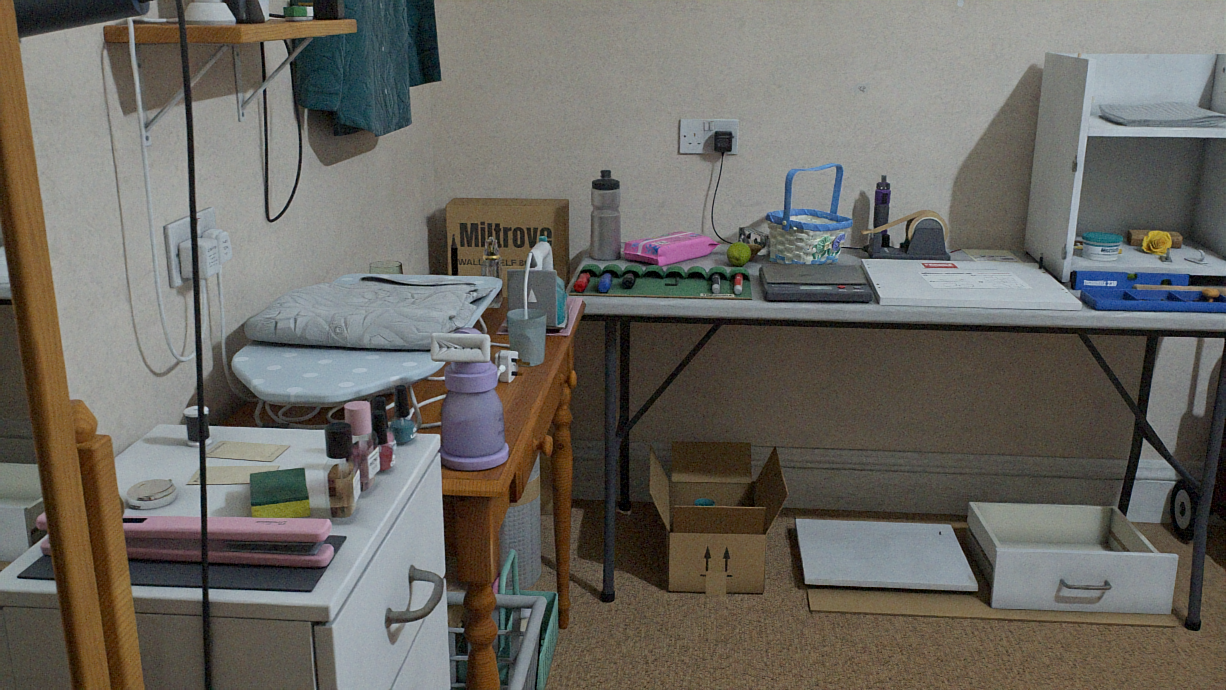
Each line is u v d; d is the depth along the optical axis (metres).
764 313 2.383
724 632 2.529
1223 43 2.728
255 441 1.389
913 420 3.068
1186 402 2.987
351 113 2.023
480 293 1.891
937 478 3.086
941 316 2.351
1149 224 2.799
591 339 3.083
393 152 2.612
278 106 1.918
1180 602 2.661
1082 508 2.882
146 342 1.492
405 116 2.343
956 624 2.564
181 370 1.593
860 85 2.830
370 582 1.136
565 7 2.840
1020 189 2.868
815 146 2.883
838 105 2.849
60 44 1.278
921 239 2.720
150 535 1.079
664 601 2.658
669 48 2.846
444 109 2.940
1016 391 3.019
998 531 2.912
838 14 2.787
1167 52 2.745
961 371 3.017
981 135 2.839
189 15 1.384
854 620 2.580
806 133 2.876
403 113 2.334
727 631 2.533
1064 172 2.536
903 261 2.684
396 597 1.235
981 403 3.037
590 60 2.872
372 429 1.284
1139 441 2.897
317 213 2.122
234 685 1.050
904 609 2.613
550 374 1.910
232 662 1.043
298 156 2.017
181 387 1.595
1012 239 2.906
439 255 3.054
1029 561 2.583
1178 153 2.745
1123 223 2.805
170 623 1.037
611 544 2.635
